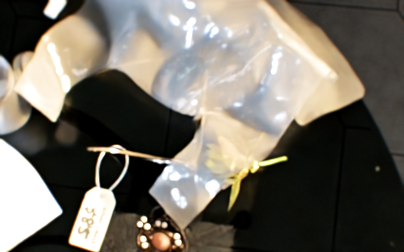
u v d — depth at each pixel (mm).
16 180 839
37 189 842
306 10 1638
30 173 846
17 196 838
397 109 1563
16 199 837
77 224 829
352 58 1601
